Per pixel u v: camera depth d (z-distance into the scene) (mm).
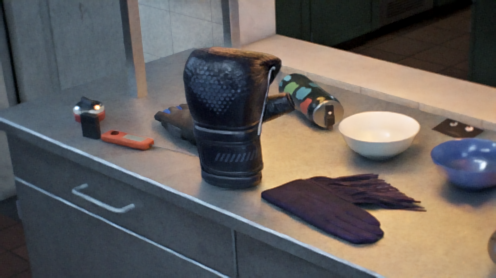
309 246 1620
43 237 2284
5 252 3455
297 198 1738
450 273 1527
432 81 2256
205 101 1729
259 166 1808
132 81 2225
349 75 2311
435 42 5283
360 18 5092
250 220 1704
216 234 1821
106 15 3923
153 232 1962
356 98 2186
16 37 3624
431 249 1594
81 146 2010
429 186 1793
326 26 4928
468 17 5651
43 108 2203
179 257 1933
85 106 2109
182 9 2565
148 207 1941
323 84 2270
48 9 3708
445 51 5149
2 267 3365
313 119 2030
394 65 2359
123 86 2307
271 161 1912
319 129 2041
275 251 1722
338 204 1718
